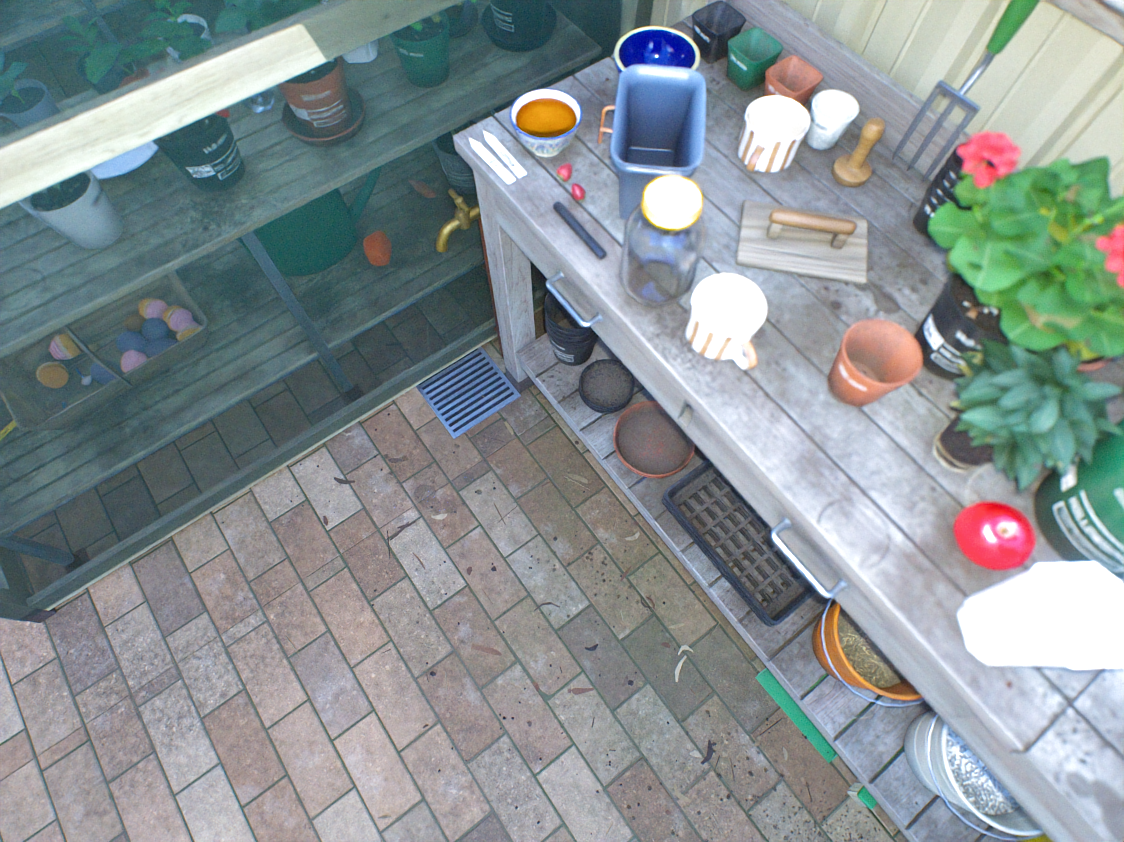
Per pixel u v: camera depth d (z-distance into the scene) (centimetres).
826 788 146.3
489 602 163.9
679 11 141.8
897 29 106.8
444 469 179.2
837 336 94.1
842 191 105.9
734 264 99.6
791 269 97.8
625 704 153.9
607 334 108.0
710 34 113.1
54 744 150.7
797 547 93.5
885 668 123.9
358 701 154.2
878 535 81.6
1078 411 69.0
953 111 106.9
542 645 159.5
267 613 163.0
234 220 120.4
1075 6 78.2
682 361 92.3
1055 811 76.8
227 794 146.2
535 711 153.3
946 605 77.9
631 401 161.1
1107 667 75.0
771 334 94.2
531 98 107.2
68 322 112.5
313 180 113.2
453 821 143.8
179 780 147.3
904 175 107.3
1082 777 70.1
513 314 152.4
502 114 113.6
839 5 111.1
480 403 187.2
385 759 149.0
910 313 95.8
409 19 101.3
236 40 90.2
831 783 146.7
